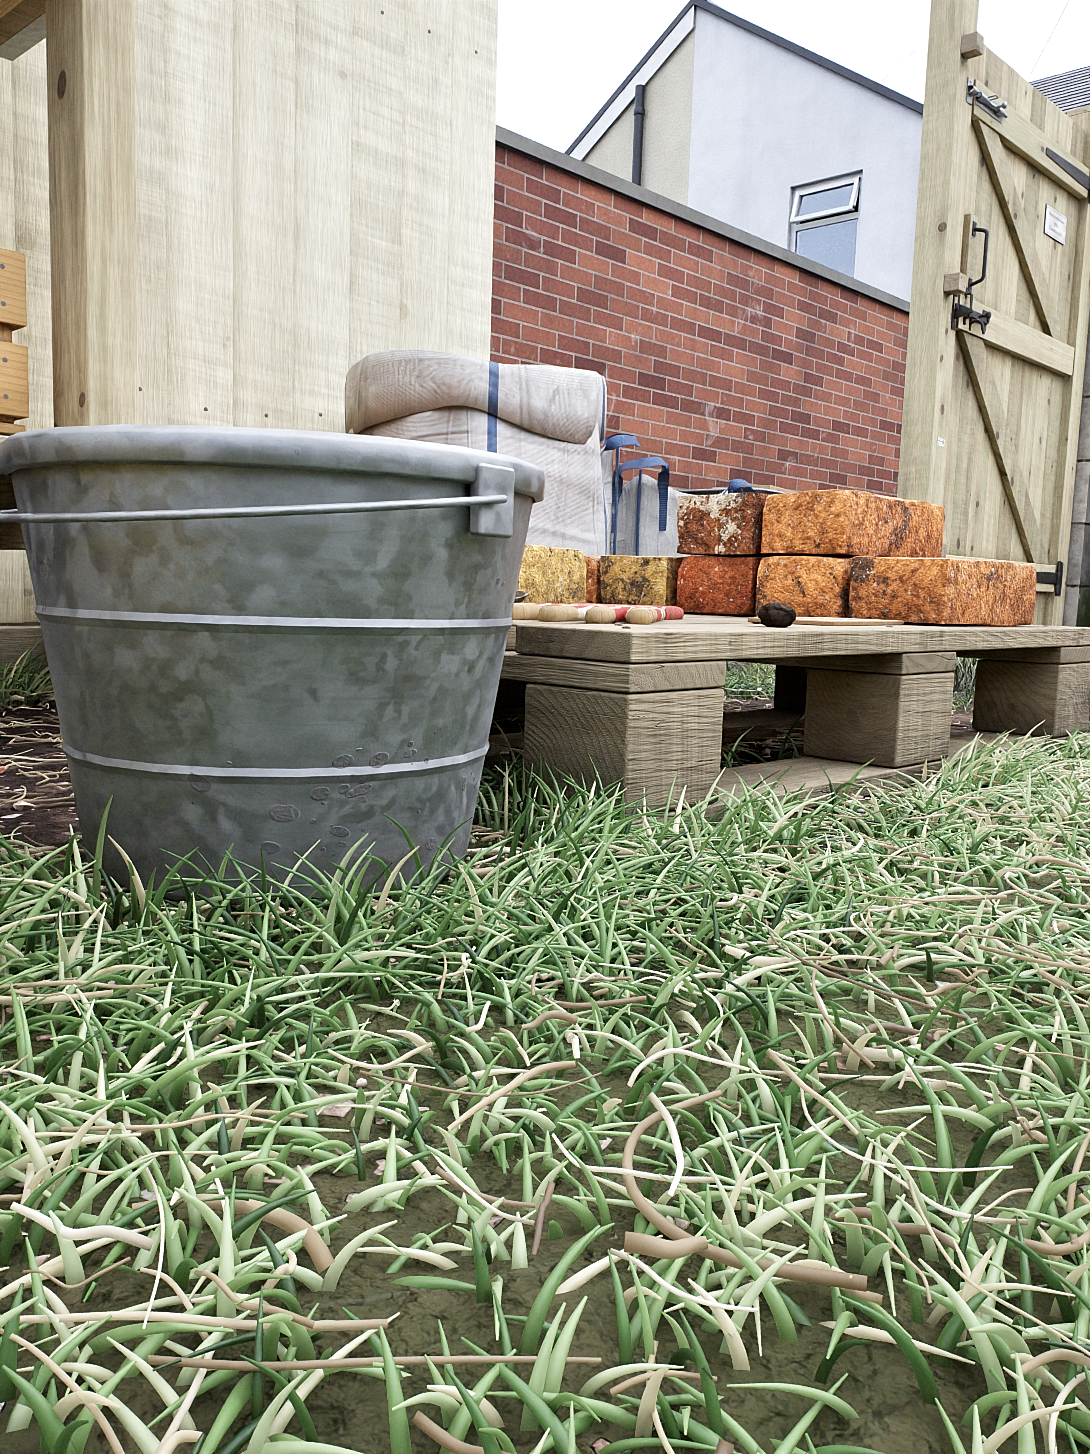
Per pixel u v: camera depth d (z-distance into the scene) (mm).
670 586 1294
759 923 520
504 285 4833
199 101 1559
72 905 483
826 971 435
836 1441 221
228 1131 329
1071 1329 251
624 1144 335
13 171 1394
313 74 1682
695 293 5753
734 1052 401
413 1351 241
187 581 515
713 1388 219
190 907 498
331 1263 258
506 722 1342
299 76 1669
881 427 7229
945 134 3273
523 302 4921
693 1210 269
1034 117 3684
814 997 419
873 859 633
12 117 1398
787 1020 434
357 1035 382
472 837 732
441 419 1490
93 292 1009
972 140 3398
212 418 1621
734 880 574
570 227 5075
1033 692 1222
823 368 6674
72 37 993
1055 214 3871
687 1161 319
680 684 732
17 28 1256
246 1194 282
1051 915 550
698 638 740
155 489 506
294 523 510
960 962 483
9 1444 212
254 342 1660
